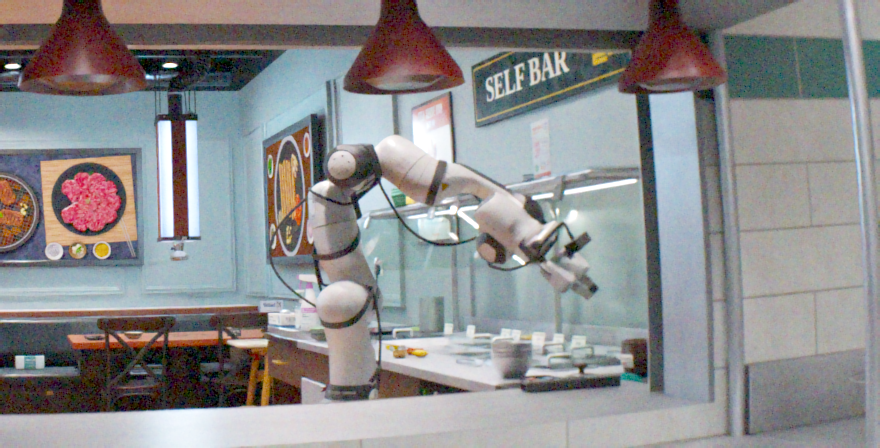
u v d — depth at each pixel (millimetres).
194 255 9003
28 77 1164
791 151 1473
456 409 1575
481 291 4259
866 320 1115
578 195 3466
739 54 1487
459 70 1198
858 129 1142
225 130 9182
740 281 1401
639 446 1385
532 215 2357
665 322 1530
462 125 4474
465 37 1584
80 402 7519
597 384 1695
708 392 1406
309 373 4158
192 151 7168
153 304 8912
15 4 1283
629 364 2331
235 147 9169
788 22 1504
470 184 2446
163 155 7147
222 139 9150
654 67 1230
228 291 8960
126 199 8949
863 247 1127
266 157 7897
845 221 1466
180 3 1295
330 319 2434
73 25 1177
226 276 9001
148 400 7208
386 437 1356
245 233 8918
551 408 1502
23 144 9001
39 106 9068
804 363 1397
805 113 1485
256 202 8569
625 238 3156
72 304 8852
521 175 3907
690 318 1463
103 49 1157
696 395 1435
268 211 7835
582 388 1698
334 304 2424
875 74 1510
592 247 3363
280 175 7466
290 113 7442
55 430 1521
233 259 9002
